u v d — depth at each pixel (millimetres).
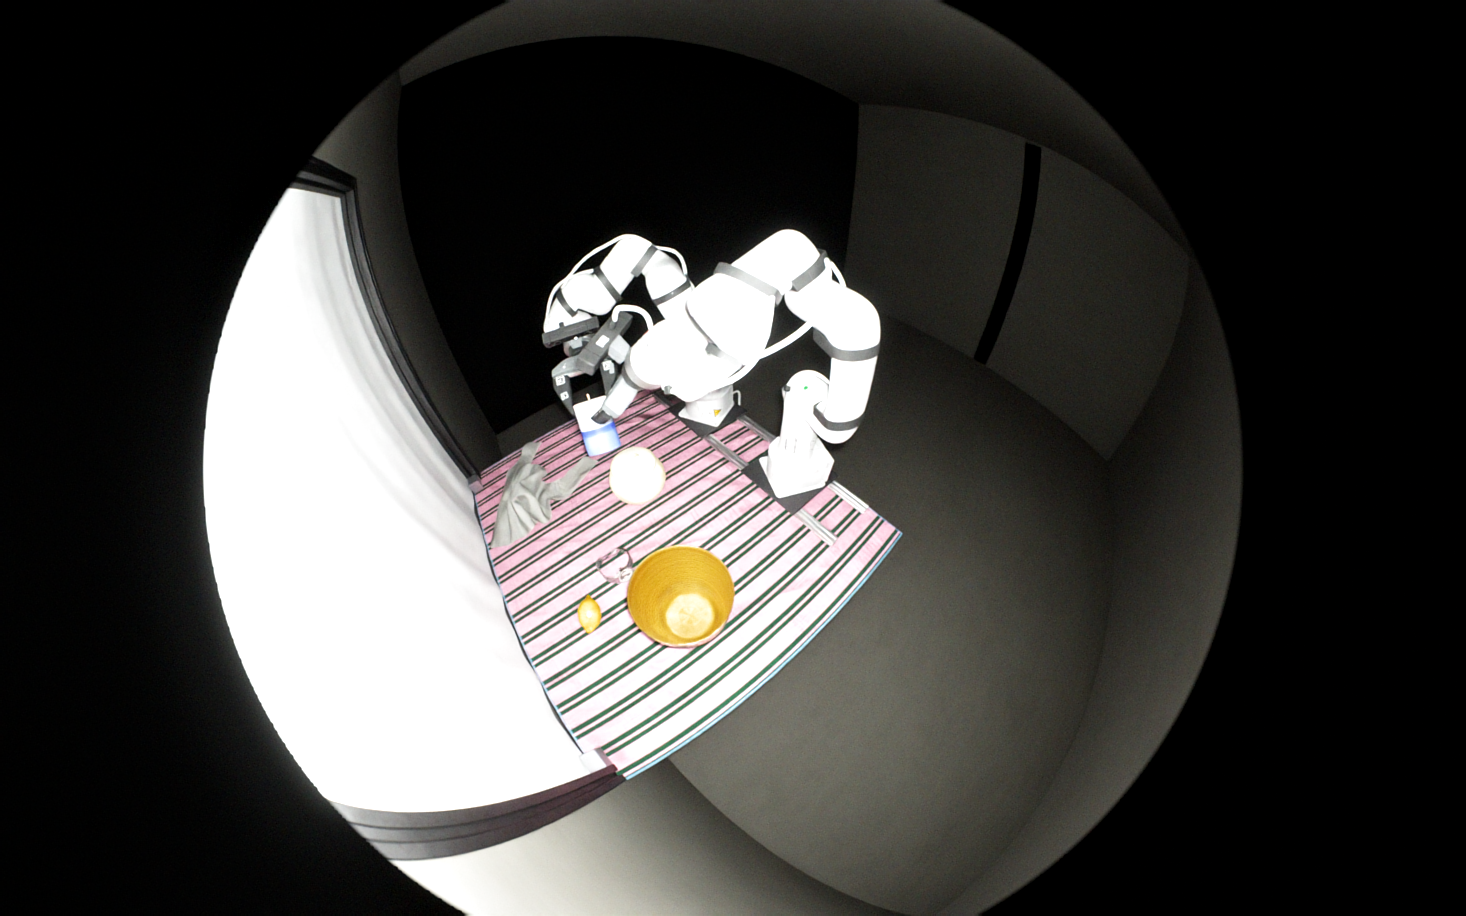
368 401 323
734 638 554
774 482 756
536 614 569
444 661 255
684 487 799
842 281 421
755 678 501
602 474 831
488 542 679
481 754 188
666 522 731
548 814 152
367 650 135
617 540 698
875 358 415
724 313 382
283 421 94
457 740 173
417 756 102
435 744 138
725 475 823
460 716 211
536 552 669
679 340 390
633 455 714
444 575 399
